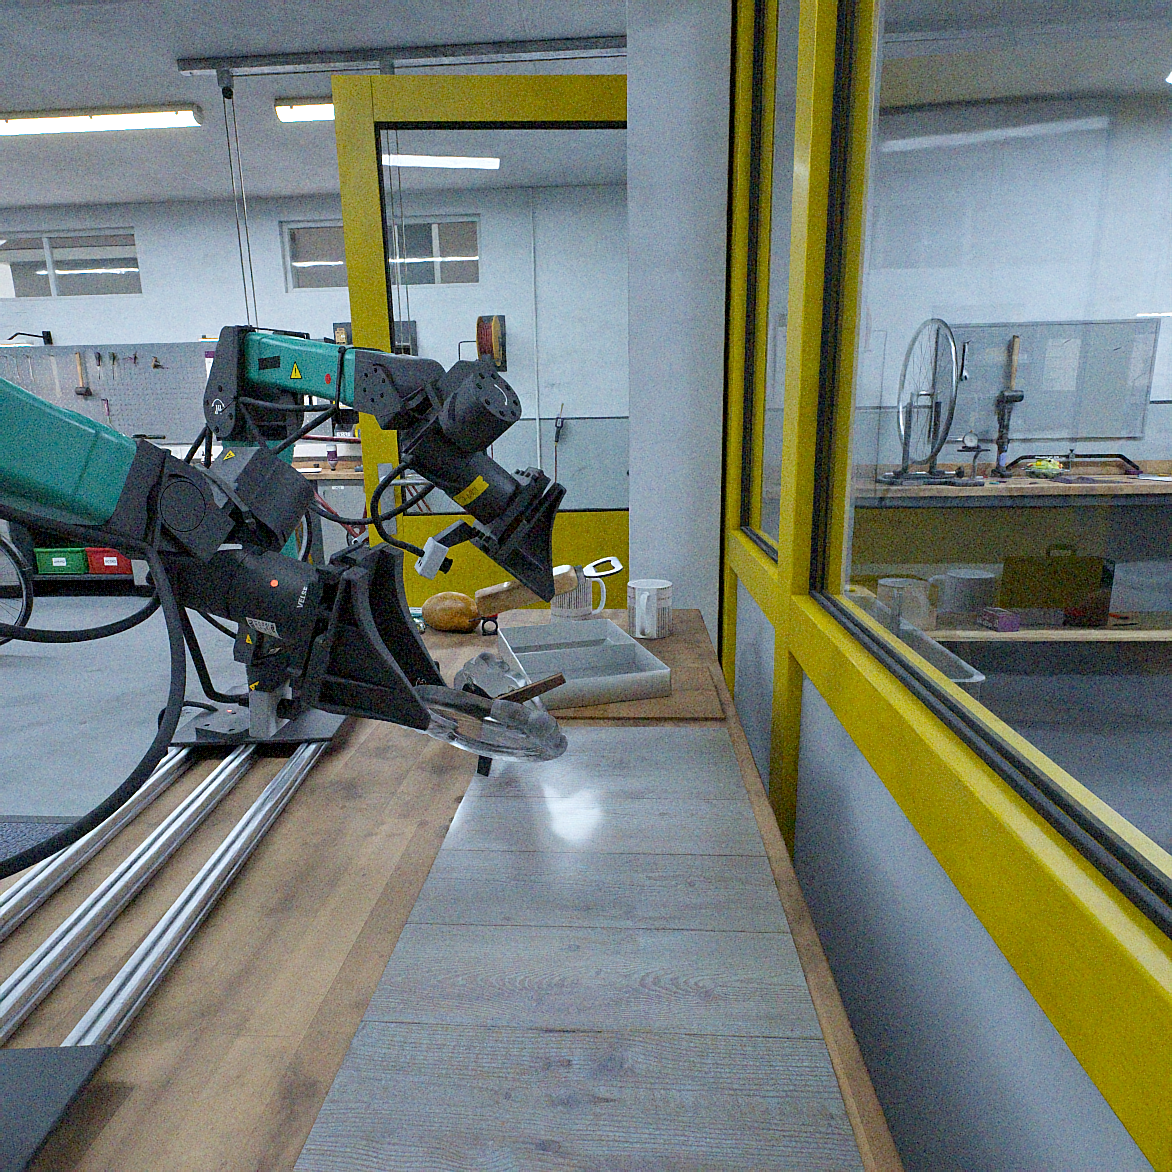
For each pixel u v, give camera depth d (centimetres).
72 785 256.6
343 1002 50.1
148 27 310.5
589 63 348.2
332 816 74.4
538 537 75.0
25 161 458.1
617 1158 38.9
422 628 128.5
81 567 559.0
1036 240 351.6
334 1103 42.4
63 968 52.8
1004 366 363.3
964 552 385.9
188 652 411.4
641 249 165.7
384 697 51.5
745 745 89.1
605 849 67.4
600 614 152.9
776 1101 42.0
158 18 304.0
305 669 51.4
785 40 281.3
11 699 342.4
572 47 326.2
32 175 482.7
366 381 70.2
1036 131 341.7
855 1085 43.1
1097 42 287.2
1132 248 349.8
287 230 548.3
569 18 309.7
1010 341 360.7
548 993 50.3
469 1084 43.5
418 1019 48.3
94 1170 38.9
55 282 568.0
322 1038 47.1
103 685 359.3
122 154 449.7
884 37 280.5
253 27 312.0
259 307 555.9
